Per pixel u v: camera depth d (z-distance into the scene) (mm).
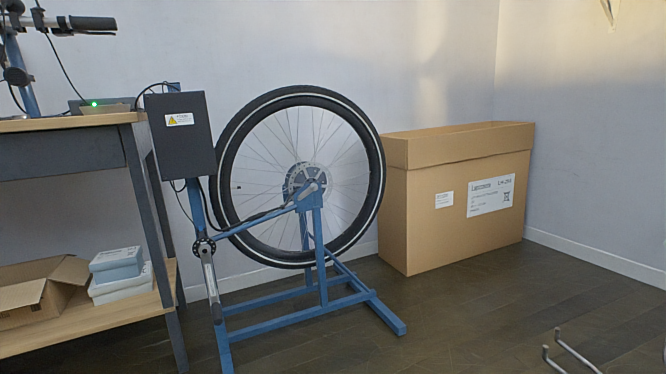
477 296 1329
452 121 1769
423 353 1059
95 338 1248
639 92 1258
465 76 1734
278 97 1052
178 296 1362
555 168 1591
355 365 1032
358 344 1120
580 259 1545
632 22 1245
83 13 1084
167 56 1200
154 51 1181
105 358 1142
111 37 1125
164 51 1193
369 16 1458
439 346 1083
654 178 1261
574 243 1563
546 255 1603
